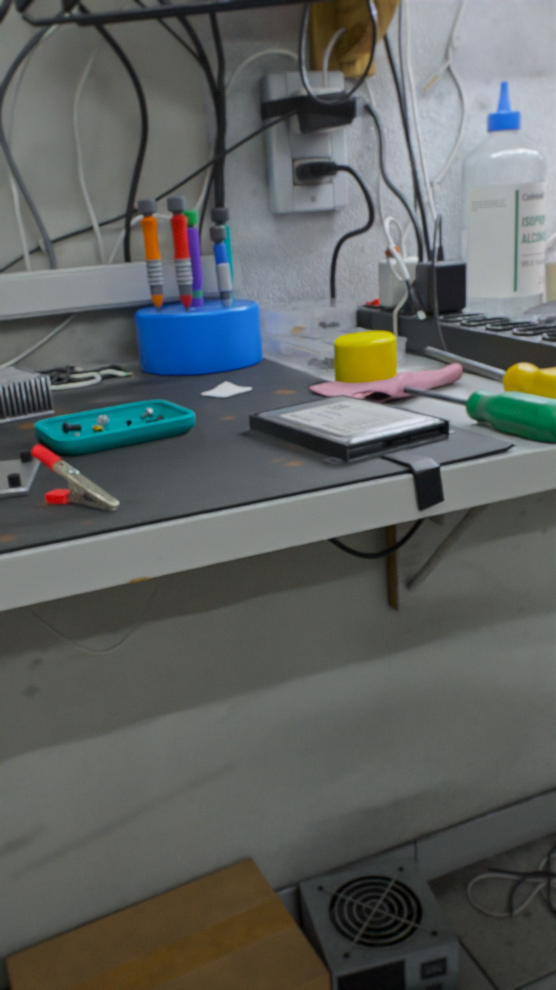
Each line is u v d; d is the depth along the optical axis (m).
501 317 0.719
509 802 1.214
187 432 0.555
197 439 0.537
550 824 1.245
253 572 0.957
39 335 0.802
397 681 1.077
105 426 0.574
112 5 0.750
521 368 0.565
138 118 0.783
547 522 1.099
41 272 0.764
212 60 0.793
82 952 0.920
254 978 0.874
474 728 1.150
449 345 0.719
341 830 1.110
